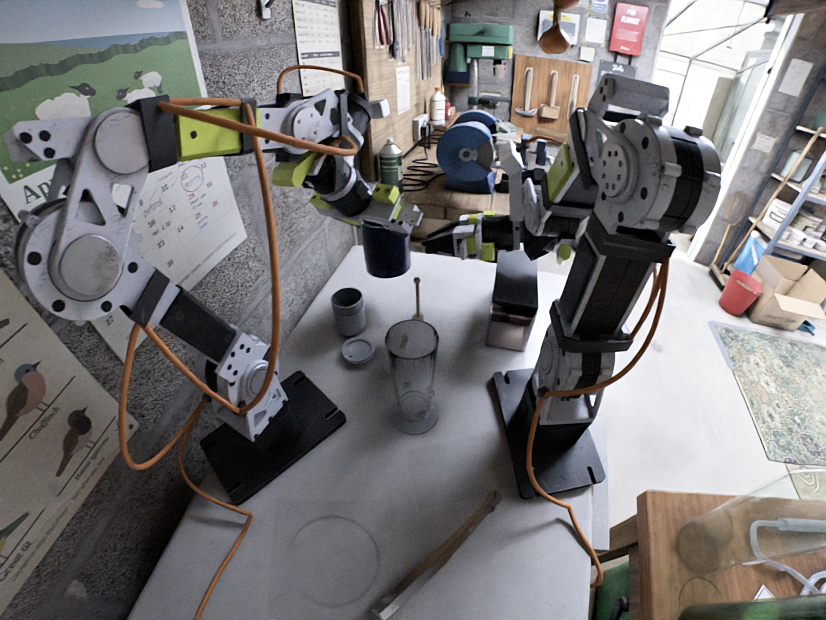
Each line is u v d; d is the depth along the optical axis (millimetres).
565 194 348
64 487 249
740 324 1761
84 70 207
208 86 368
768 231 1678
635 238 238
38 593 208
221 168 443
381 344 597
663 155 167
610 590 465
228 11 346
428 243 555
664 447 1220
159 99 159
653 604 262
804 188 1320
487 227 525
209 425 515
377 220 473
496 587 311
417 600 304
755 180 1705
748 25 1609
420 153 1324
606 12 1407
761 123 1460
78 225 147
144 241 340
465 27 1324
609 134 209
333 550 348
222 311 522
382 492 407
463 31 1341
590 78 1704
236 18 364
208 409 511
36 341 223
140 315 205
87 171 141
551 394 351
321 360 572
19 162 180
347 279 736
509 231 513
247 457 425
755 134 1520
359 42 696
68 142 129
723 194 1881
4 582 178
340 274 750
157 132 169
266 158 547
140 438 365
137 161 166
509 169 427
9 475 195
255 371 346
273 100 321
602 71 1662
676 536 313
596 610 485
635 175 188
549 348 362
